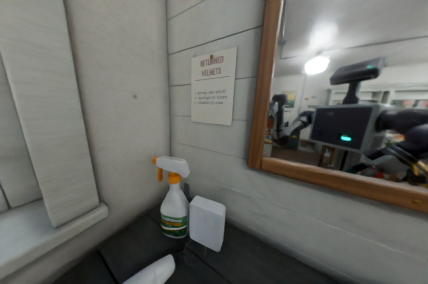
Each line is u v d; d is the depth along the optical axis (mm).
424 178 159
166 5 366
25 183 256
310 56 202
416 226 176
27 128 174
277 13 205
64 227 215
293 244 276
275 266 248
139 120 337
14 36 155
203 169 388
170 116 431
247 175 310
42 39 175
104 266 234
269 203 291
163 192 455
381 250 200
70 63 203
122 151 309
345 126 193
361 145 187
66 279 211
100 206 268
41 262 209
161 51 369
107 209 268
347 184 193
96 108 252
